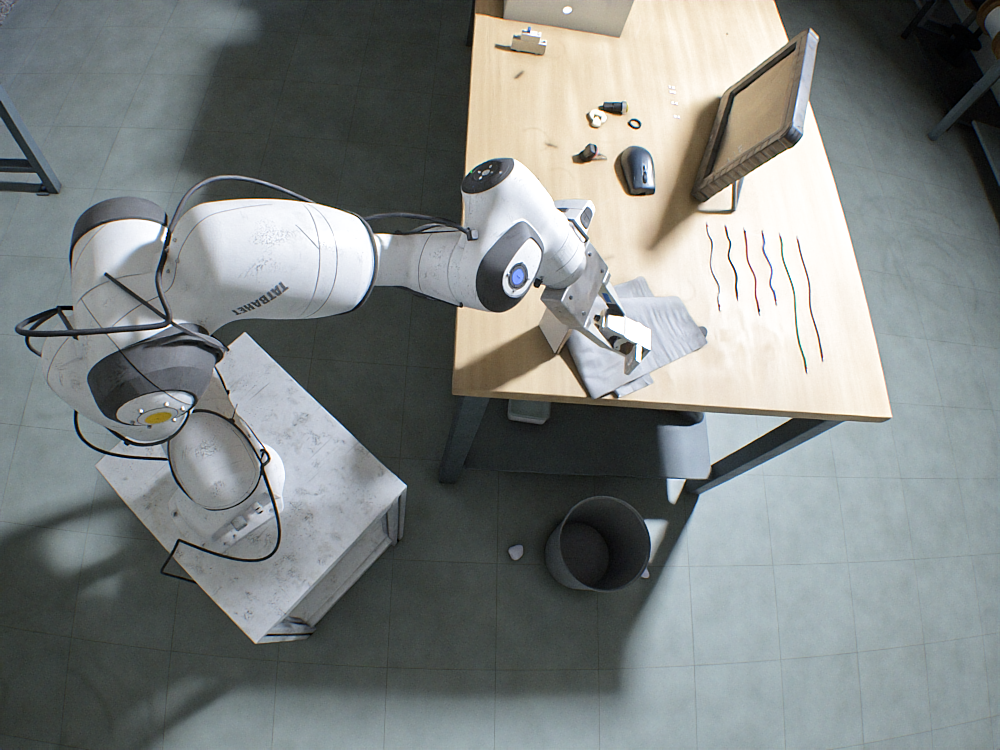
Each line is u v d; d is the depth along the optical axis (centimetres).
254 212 51.2
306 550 110.1
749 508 201.6
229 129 225.6
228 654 159.6
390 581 175.0
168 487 109.8
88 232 51.0
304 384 192.9
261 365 121.9
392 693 163.3
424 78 250.7
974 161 301.1
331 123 233.9
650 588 186.3
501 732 163.8
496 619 175.7
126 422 50.8
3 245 192.3
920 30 327.7
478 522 185.7
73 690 147.2
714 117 146.5
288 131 229.3
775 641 185.6
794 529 201.3
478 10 147.9
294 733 154.8
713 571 191.4
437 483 188.2
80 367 54.1
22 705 142.3
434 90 248.9
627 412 185.4
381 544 165.4
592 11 145.2
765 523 200.4
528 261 73.8
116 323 48.0
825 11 328.8
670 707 173.3
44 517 163.2
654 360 117.1
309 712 157.6
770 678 180.8
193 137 221.7
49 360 54.1
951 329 248.9
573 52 147.1
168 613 160.6
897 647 190.6
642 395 114.1
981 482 221.7
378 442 190.0
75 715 144.7
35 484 166.1
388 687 163.8
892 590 198.3
